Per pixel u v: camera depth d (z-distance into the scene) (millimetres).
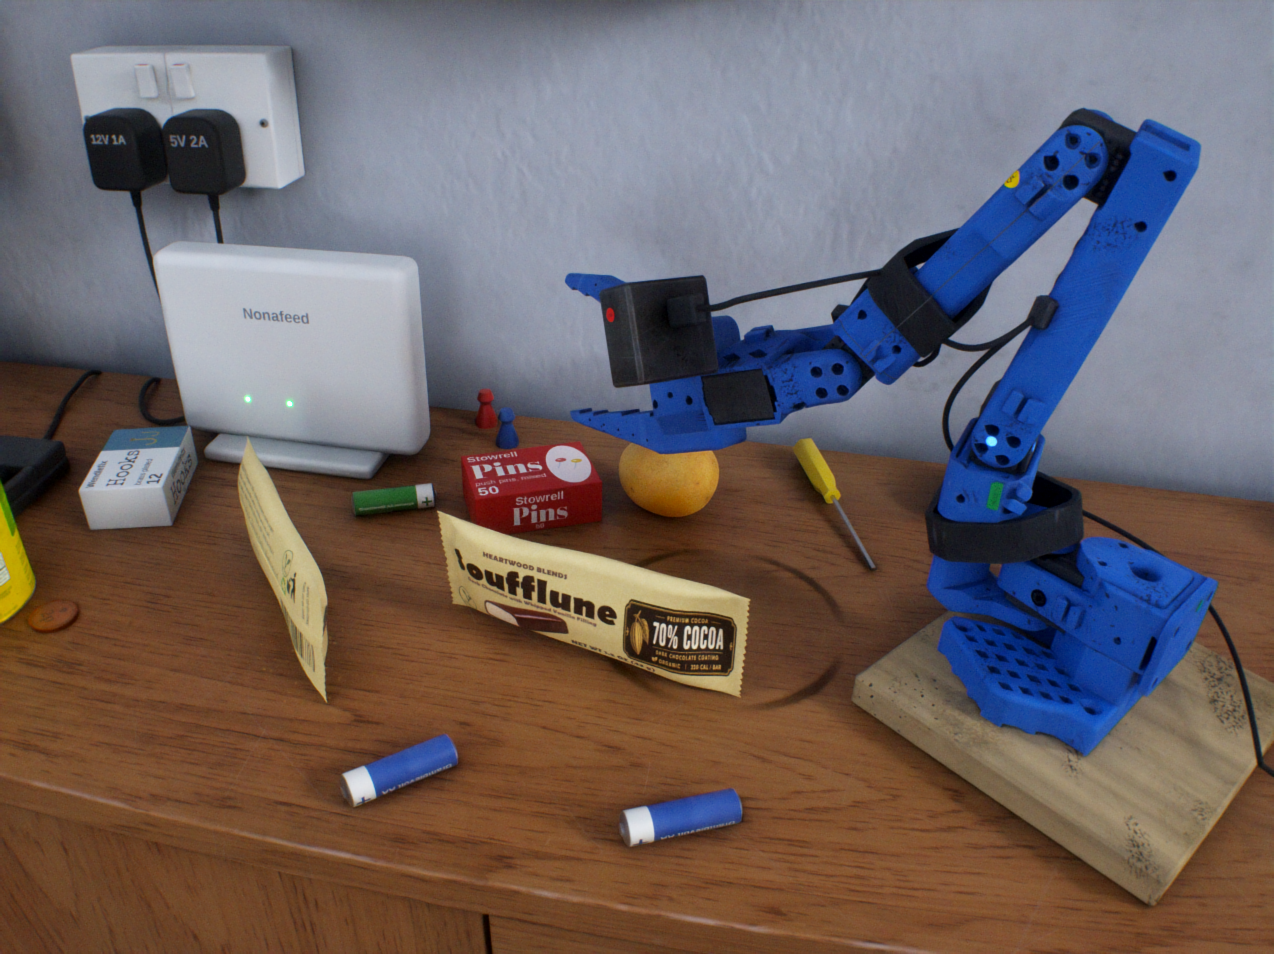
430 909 399
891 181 590
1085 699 415
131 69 597
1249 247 568
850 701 462
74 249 717
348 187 654
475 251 663
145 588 517
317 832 387
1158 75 529
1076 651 422
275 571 468
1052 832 389
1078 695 417
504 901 374
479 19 583
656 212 627
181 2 606
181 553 546
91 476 560
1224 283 582
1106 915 360
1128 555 414
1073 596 414
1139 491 635
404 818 396
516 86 601
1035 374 376
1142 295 596
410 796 406
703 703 459
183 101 603
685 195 618
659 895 369
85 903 460
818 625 510
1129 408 636
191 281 586
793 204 609
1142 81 533
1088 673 418
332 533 568
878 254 615
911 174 586
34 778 401
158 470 568
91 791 397
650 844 389
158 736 427
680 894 369
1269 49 509
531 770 421
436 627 500
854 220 607
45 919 480
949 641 456
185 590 517
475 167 632
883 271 396
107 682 454
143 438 600
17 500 568
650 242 638
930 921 360
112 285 728
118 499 553
